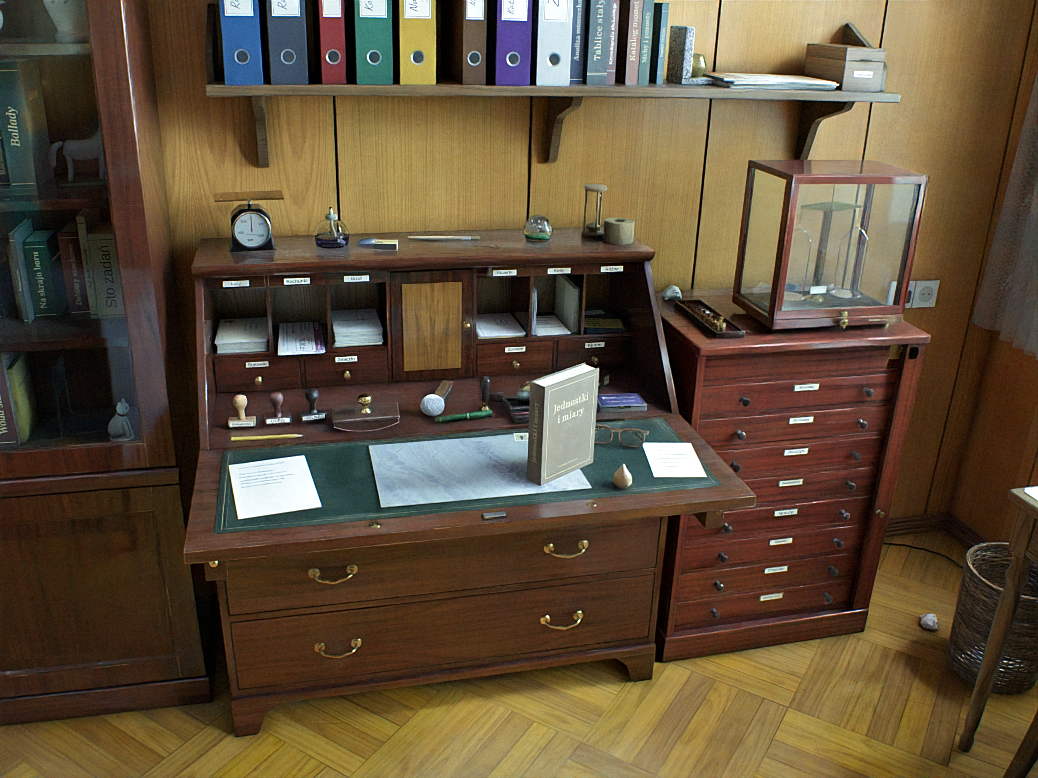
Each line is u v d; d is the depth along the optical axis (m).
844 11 2.342
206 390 1.899
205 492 1.701
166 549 2.064
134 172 1.742
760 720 2.250
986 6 2.428
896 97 2.177
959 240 2.698
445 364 2.216
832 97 2.139
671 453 1.904
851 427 2.314
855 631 2.574
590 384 1.769
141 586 2.086
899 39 2.407
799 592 2.492
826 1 2.321
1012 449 2.807
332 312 2.270
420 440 1.926
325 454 1.855
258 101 1.907
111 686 2.173
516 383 2.227
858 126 2.478
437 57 2.155
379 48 1.868
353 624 2.106
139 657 2.165
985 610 2.291
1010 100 2.557
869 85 2.186
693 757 2.133
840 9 2.338
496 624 2.202
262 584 2.010
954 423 2.969
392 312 2.137
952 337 2.831
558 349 2.274
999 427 2.857
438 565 2.098
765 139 2.430
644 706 2.289
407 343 2.172
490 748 2.144
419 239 2.204
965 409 2.957
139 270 1.815
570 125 2.293
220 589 1.990
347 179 2.217
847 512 2.421
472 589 2.147
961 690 2.361
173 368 2.043
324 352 2.136
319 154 2.178
